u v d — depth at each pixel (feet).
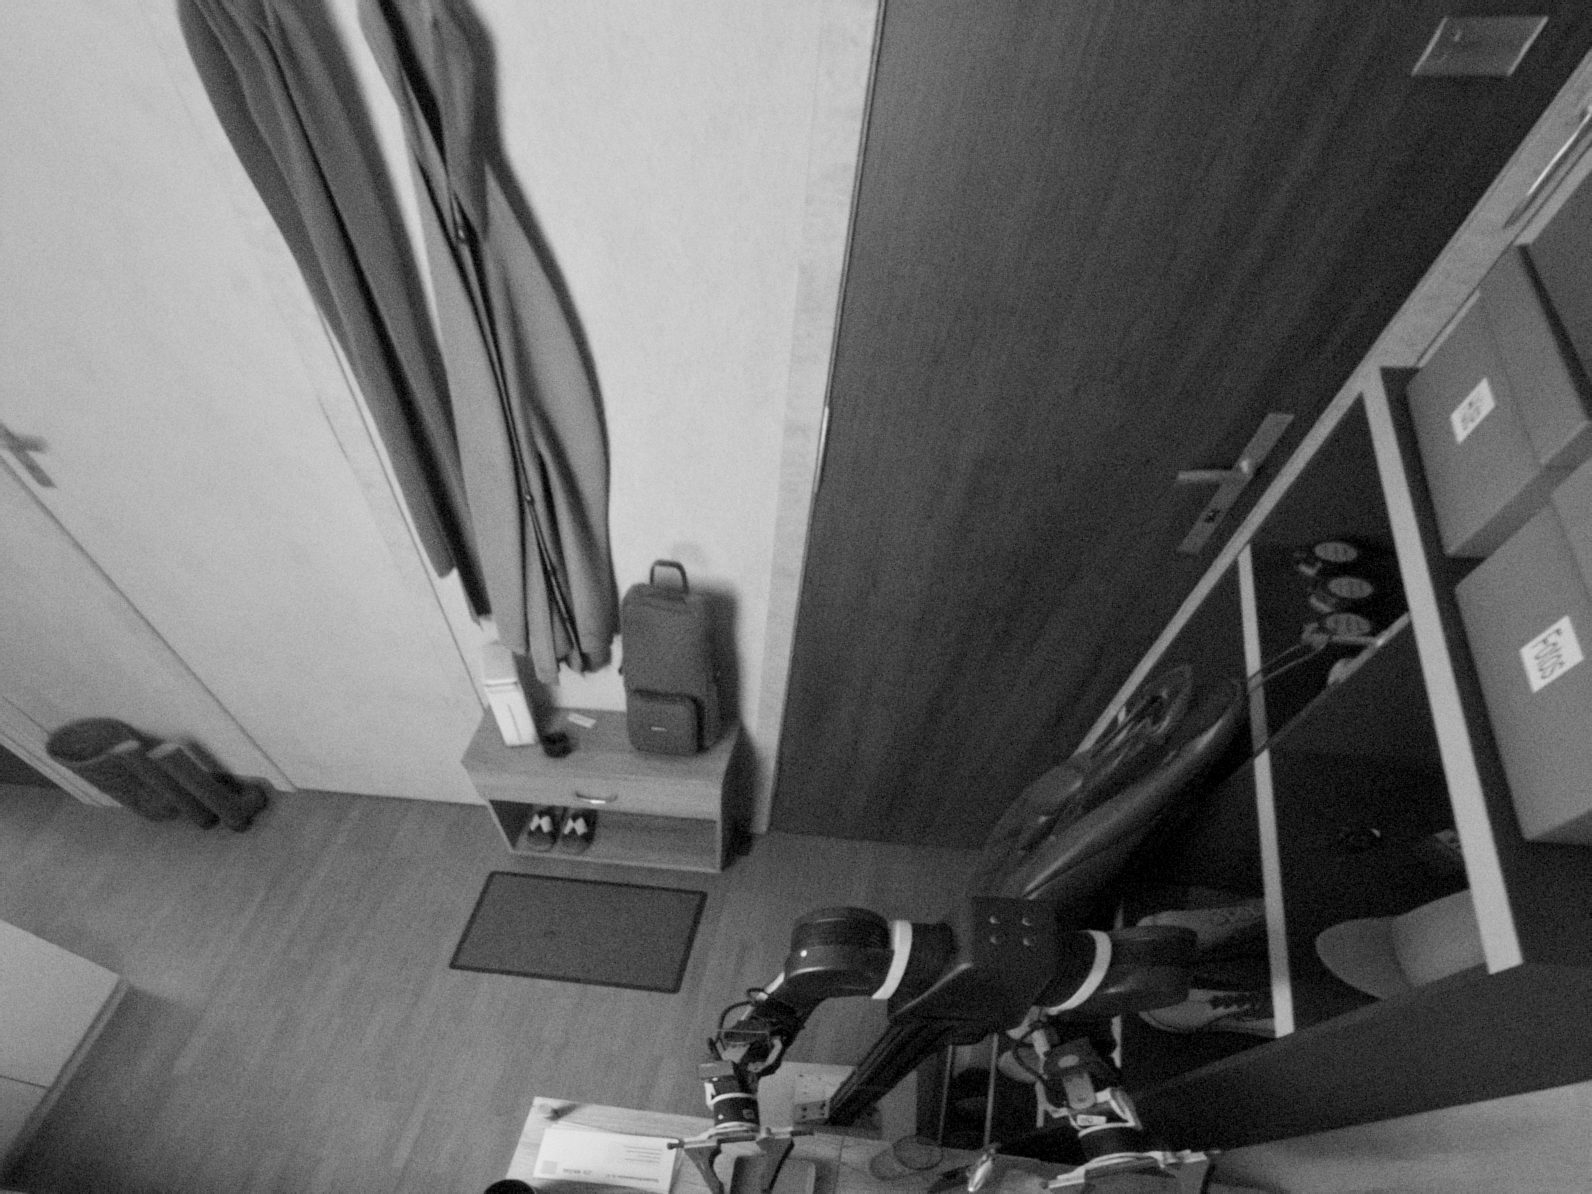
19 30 2.667
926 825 6.534
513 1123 5.871
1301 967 2.027
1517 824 1.526
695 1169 2.922
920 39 2.402
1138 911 3.114
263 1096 6.052
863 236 2.878
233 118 2.665
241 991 6.481
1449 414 1.977
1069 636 4.477
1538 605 1.583
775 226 2.886
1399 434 2.103
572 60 2.550
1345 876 2.144
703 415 3.576
